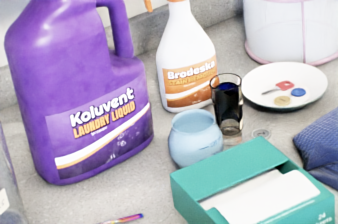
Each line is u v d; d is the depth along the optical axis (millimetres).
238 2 1368
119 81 1003
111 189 1015
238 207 870
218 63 1250
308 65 1163
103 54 971
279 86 1153
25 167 1078
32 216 989
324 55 1224
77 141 1001
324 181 972
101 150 1027
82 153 1012
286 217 855
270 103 1122
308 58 1199
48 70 940
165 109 1157
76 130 993
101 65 976
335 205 939
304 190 885
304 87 1147
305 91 1131
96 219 969
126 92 1016
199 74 1116
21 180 1054
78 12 943
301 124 1085
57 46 932
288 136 1065
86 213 981
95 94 987
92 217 973
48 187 1034
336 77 1174
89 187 1024
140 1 1286
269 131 1076
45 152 1003
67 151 1002
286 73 1171
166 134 1103
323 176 979
